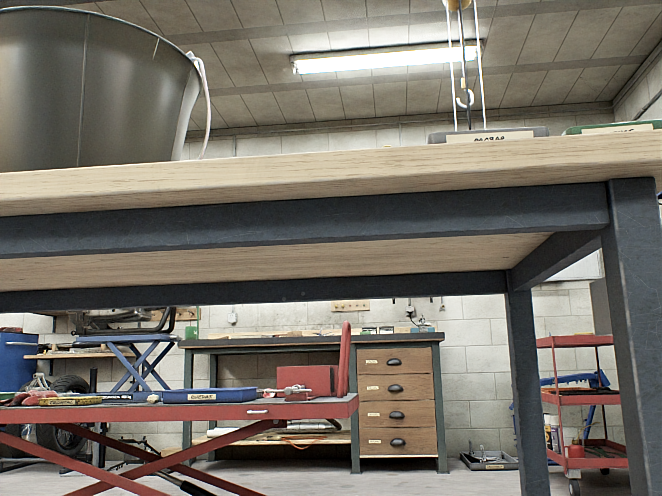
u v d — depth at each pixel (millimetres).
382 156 489
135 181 510
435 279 999
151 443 4382
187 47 3603
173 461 2184
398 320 4358
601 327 731
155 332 2414
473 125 4598
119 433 4425
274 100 4349
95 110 681
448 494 2958
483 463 3578
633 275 485
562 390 3149
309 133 4743
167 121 759
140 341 2472
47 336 4648
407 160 486
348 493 3046
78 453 4228
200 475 2550
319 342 3744
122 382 2368
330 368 2422
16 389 4319
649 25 3494
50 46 668
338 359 4350
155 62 732
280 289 1026
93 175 516
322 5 3221
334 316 4418
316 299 1016
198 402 2136
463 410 4177
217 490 3209
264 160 500
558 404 2825
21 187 522
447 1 2572
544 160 472
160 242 547
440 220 521
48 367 4595
